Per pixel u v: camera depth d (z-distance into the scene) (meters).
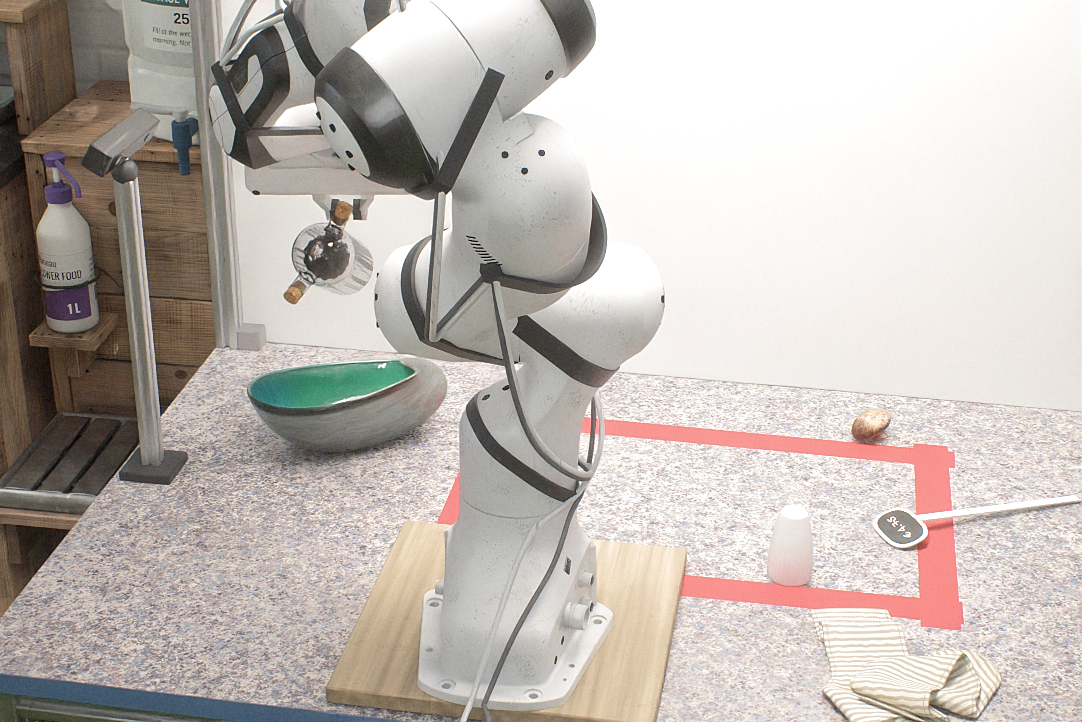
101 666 1.662
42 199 2.806
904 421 2.120
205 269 2.818
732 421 2.117
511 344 1.531
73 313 2.784
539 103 2.099
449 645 1.595
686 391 2.188
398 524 1.897
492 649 1.581
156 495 1.949
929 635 1.718
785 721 1.594
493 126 1.273
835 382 2.187
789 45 2.015
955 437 2.085
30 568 2.994
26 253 2.890
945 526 1.901
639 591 1.751
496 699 1.576
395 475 1.993
